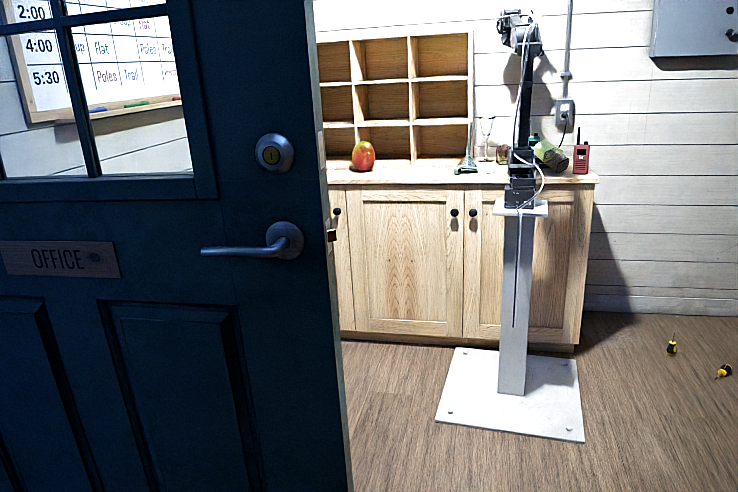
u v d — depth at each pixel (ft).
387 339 7.779
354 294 7.450
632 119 7.160
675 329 7.559
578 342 6.914
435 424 5.926
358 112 7.256
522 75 5.053
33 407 3.513
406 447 5.594
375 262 7.221
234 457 3.282
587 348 7.242
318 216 2.562
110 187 2.718
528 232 5.523
